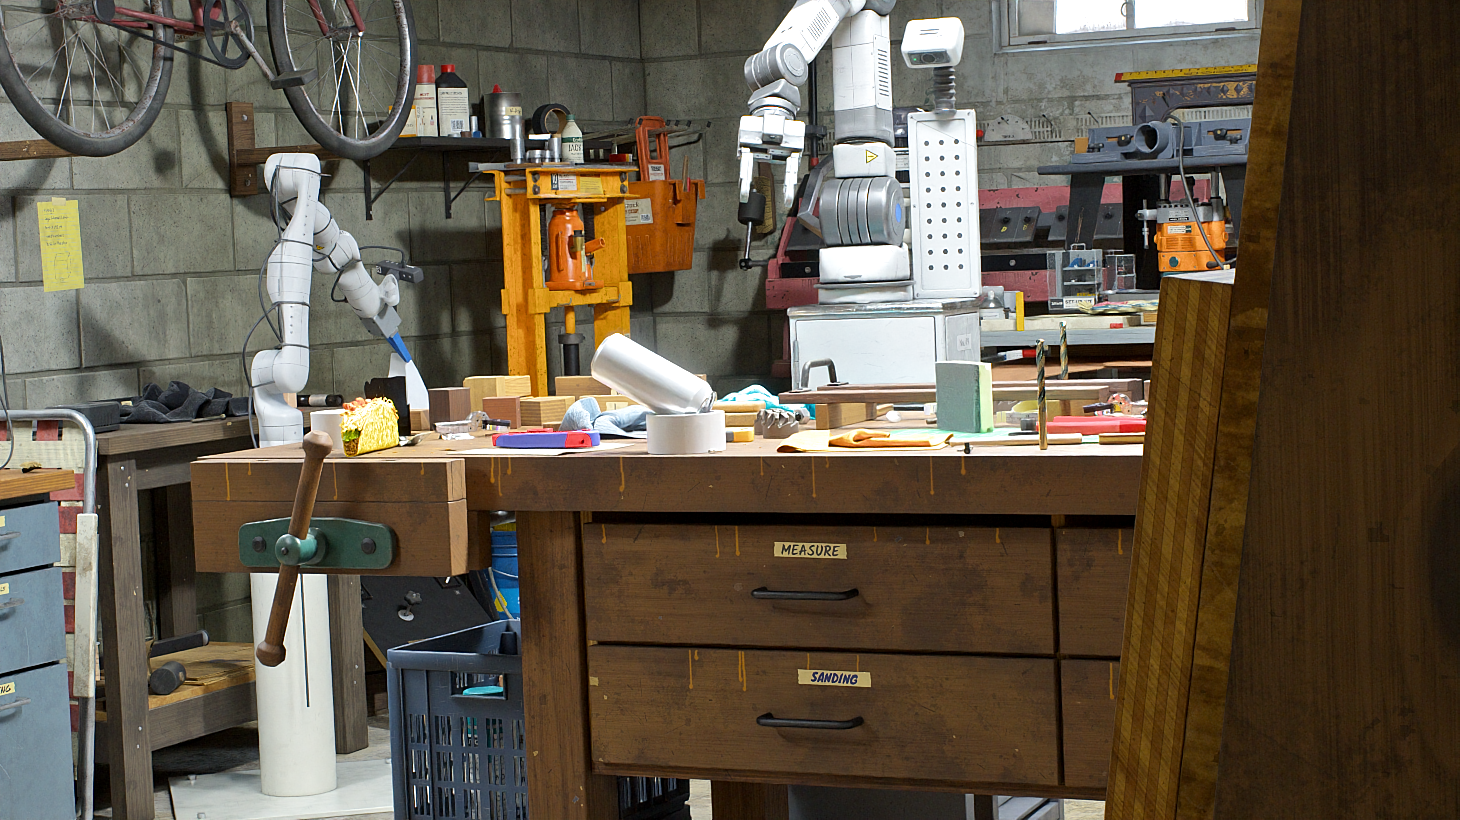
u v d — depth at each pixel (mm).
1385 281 638
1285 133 654
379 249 7453
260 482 3658
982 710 3376
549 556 3627
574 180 7240
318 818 5660
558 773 3645
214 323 6786
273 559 3642
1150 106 8107
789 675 3485
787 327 8262
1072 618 3318
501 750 4032
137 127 5940
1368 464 642
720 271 8780
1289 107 653
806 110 8612
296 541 3553
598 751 3611
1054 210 7969
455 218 7807
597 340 7520
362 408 3718
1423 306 634
